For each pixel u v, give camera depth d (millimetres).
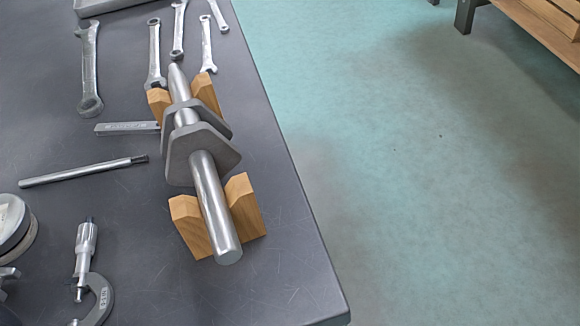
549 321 1127
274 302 367
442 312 1179
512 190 1405
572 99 1636
